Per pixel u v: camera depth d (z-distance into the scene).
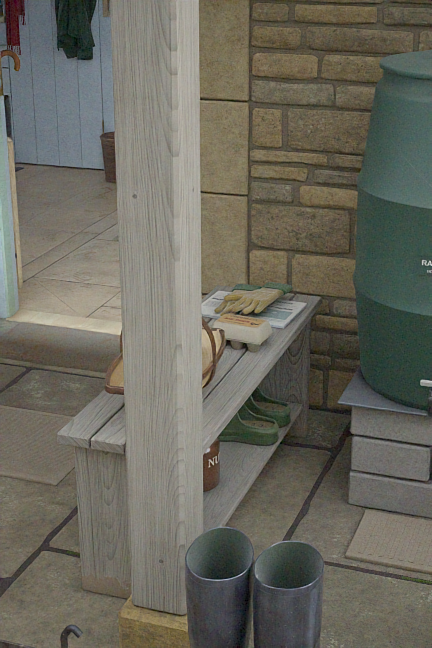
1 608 2.722
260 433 3.234
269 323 3.069
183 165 2.142
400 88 2.769
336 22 3.299
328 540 2.999
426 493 3.071
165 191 2.138
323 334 3.658
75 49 6.652
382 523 3.050
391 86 2.803
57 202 6.232
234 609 2.122
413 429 3.018
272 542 2.990
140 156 2.131
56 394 3.871
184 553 2.428
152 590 2.484
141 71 2.071
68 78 6.786
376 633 2.624
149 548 2.446
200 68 3.484
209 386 2.832
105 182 6.650
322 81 3.382
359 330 3.099
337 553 2.940
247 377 2.883
